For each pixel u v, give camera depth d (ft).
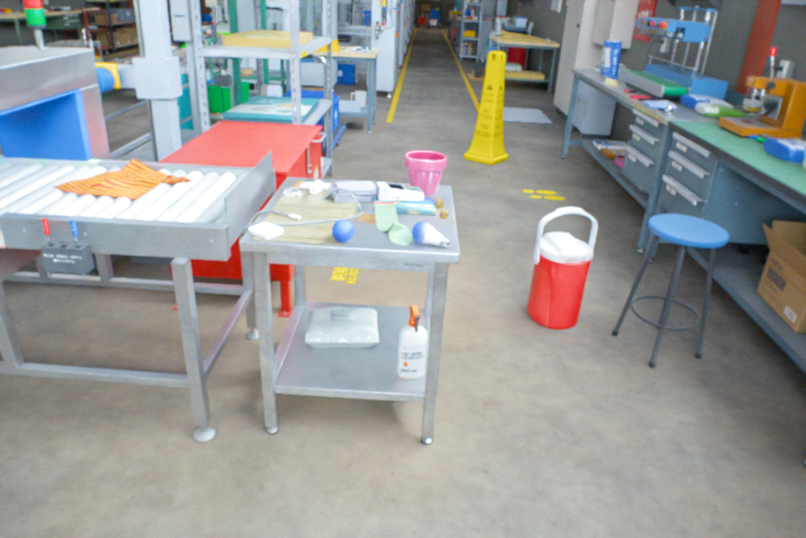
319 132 9.805
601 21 19.391
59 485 5.354
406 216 5.855
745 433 6.494
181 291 5.265
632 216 13.016
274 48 10.328
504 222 12.260
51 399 6.455
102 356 7.257
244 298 7.279
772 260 8.179
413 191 6.206
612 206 13.580
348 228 5.064
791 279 7.685
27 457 5.641
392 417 6.510
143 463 5.679
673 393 7.132
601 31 19.346
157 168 6.738
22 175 6.396
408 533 5.106
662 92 11.607
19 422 6.083
